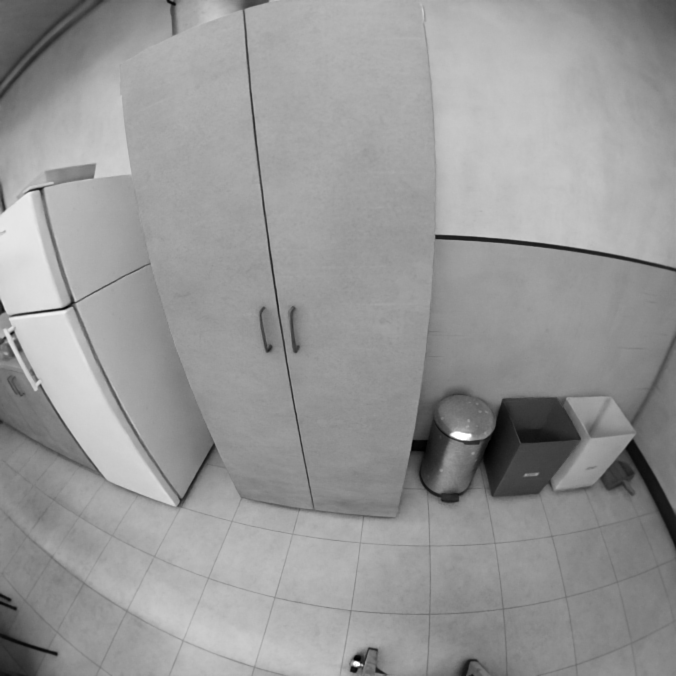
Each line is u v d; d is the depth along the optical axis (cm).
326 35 41.0
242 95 50.8
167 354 134.2
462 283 109.9
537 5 42.1
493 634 69.3
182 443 144.3
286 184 60.9
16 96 82.8
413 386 82.5
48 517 119.2
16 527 106.1
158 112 54.3
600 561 76.8
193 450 154.0
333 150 55.2
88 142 101.2
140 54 45.0
